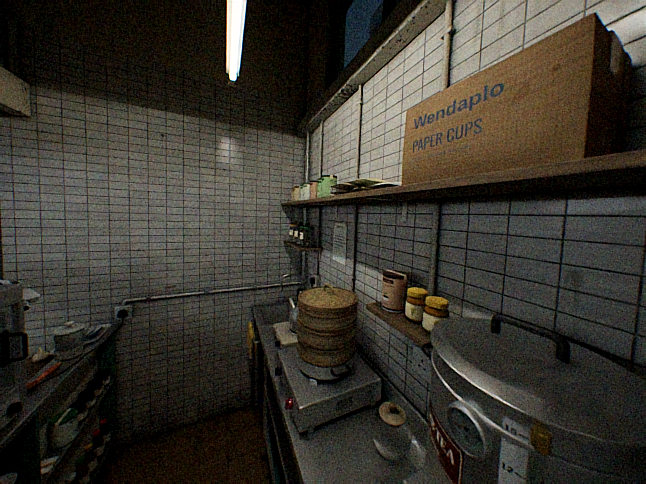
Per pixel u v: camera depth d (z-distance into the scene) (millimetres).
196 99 1581
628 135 385
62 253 1340
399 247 887
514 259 535
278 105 1829
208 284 1693
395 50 887
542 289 487
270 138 1819
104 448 1356
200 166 1619
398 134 897
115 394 1469
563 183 370
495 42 577
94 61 1345
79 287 1382
